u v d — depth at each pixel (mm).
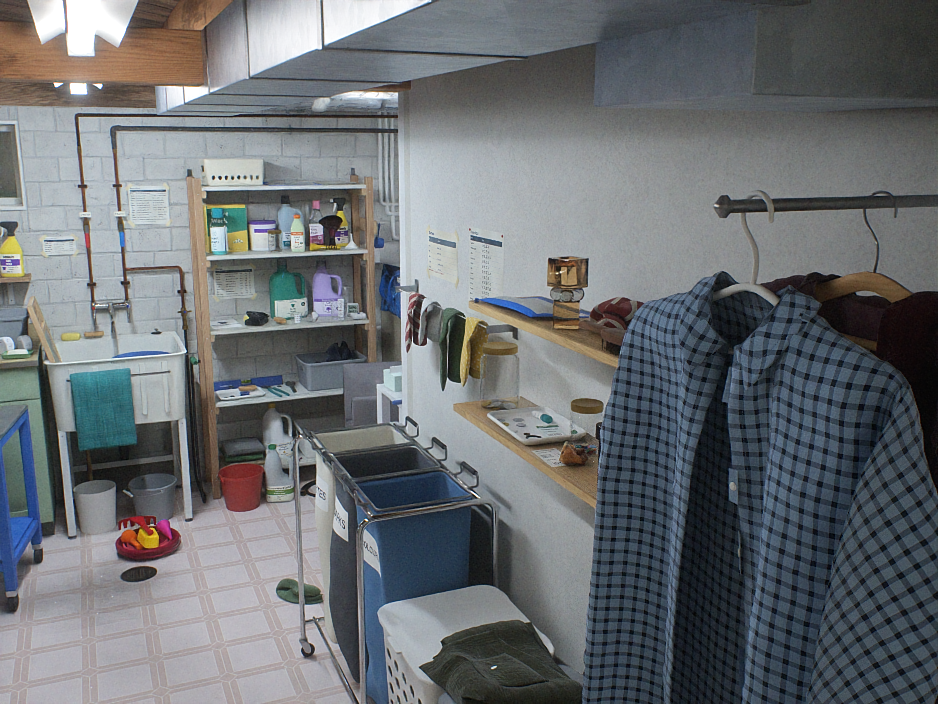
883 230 1286
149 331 4712
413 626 2299
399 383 3601
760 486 1067
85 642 3350
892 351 1080
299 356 5016
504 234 2445
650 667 1328
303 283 4889
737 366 1051
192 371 4452
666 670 1222
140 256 4618
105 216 4515
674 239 1743
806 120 1404
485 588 2503
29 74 2276
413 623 2314
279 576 3869
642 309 1261
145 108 4490
